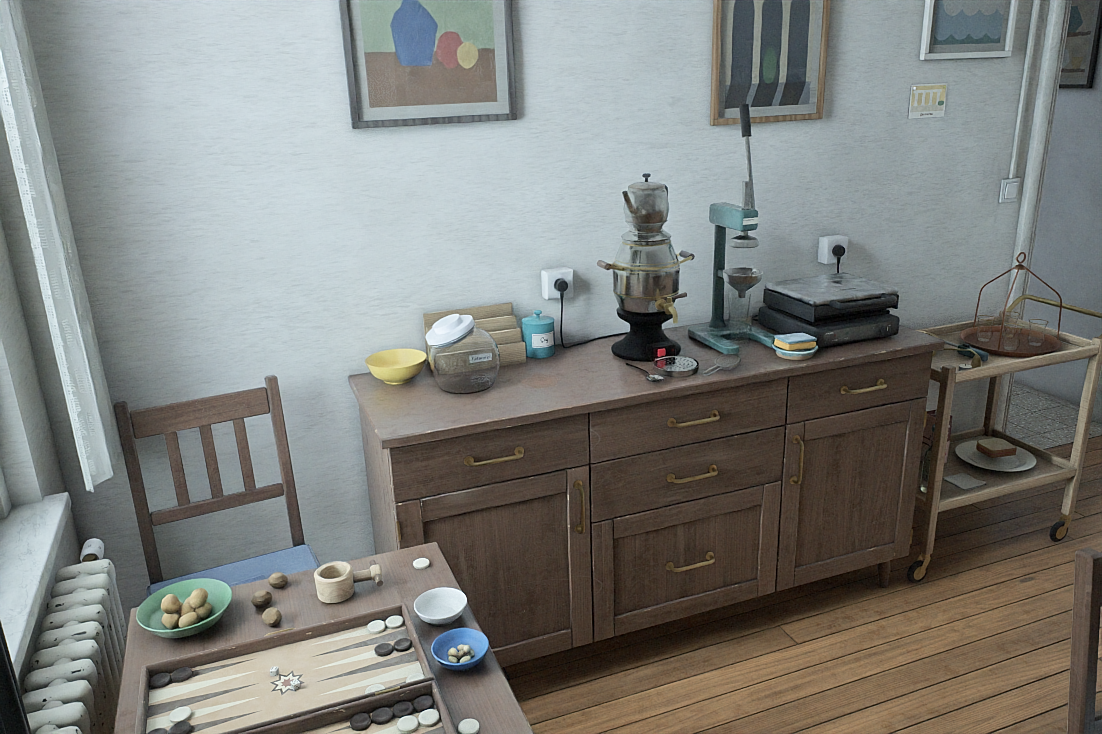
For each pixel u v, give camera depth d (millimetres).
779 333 2597
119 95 1977
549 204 2433
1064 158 4089
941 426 2643
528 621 2273
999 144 2963
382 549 2370
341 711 1362
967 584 2811
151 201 2065
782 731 2221
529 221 2427
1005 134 2960
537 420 2073
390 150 2232
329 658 1515
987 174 2983
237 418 2169
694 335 2555
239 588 1747
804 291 2487
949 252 3025
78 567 1808
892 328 2501
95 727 1481
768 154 2643
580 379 2270
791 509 2486
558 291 2458
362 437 2424
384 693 1392
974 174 2962
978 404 3305
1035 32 2877
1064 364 4251
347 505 2481
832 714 2273
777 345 2392
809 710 2290
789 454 2421
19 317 1992
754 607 2731
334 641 1560
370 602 1686
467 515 2111
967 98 2856
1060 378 4283
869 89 2706
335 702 1373
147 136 2022
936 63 2769
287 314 2260
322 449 2404
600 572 2302
